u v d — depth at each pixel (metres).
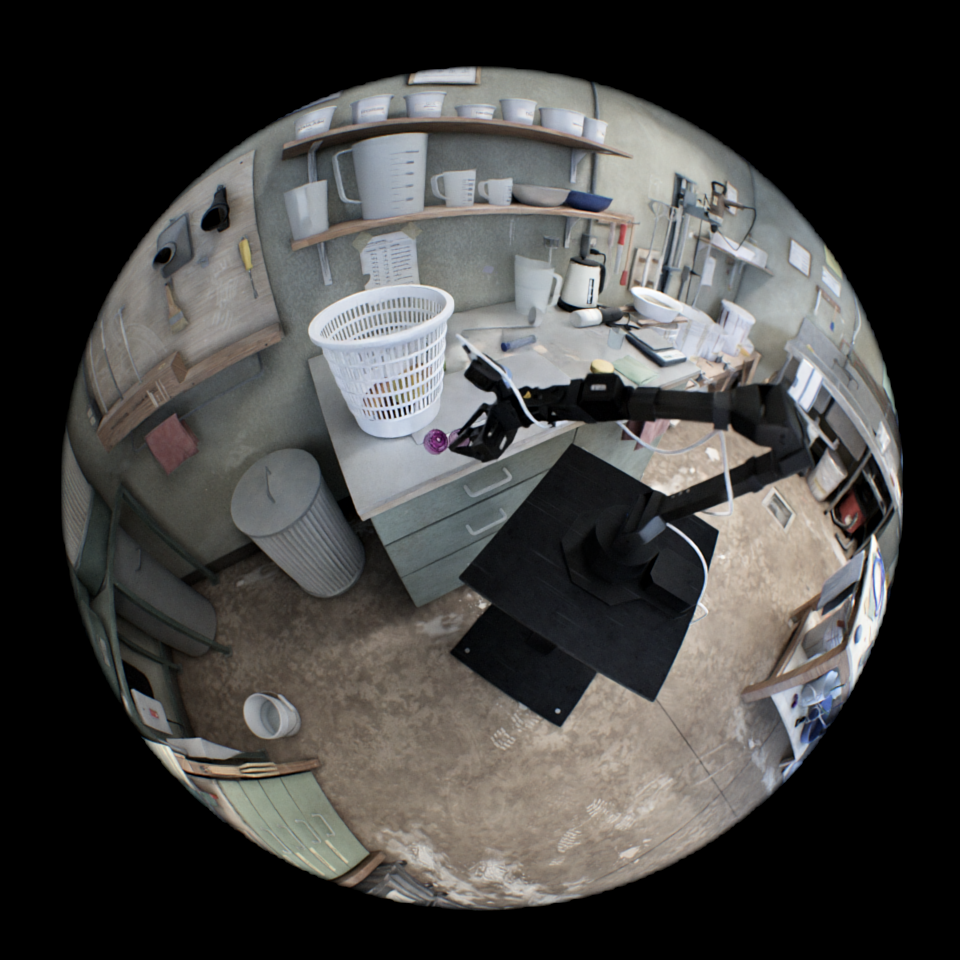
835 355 1.284
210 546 1.254
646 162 0.836
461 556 1.091
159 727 0.336
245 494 0.996
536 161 0.766
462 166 0.709
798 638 0.954
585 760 0.955
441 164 0.678
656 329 1.275
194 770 0.256
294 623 1.277
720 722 0.954
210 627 1.155
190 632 0.896
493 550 0.634
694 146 0.678
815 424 1.590
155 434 0.699
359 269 0.860
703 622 1.276
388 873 0.442
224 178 0.313
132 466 0.743
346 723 1.034
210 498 1.102
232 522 1.257
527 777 0.925
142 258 0.283
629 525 0.504
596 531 0.565
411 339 0.547
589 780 0.895
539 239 1.065
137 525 0.884
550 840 0.714
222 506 1.168
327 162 0.509
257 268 0.653
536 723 1.068
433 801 0.852
